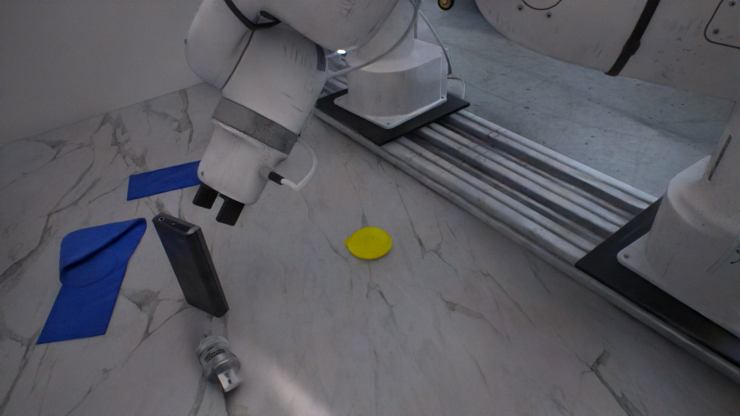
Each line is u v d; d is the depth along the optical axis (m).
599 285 0.478
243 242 0.575
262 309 0.493
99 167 0.727
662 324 0.438
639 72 0.248
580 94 2.399
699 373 0.412
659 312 0.419
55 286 0.535
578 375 0.416
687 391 0.400
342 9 0.360
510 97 2.415
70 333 0.479
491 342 0.447
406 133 0.691
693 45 0.226
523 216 0.546
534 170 0.642
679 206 0.412
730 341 0.393
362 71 0.681
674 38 0.226
